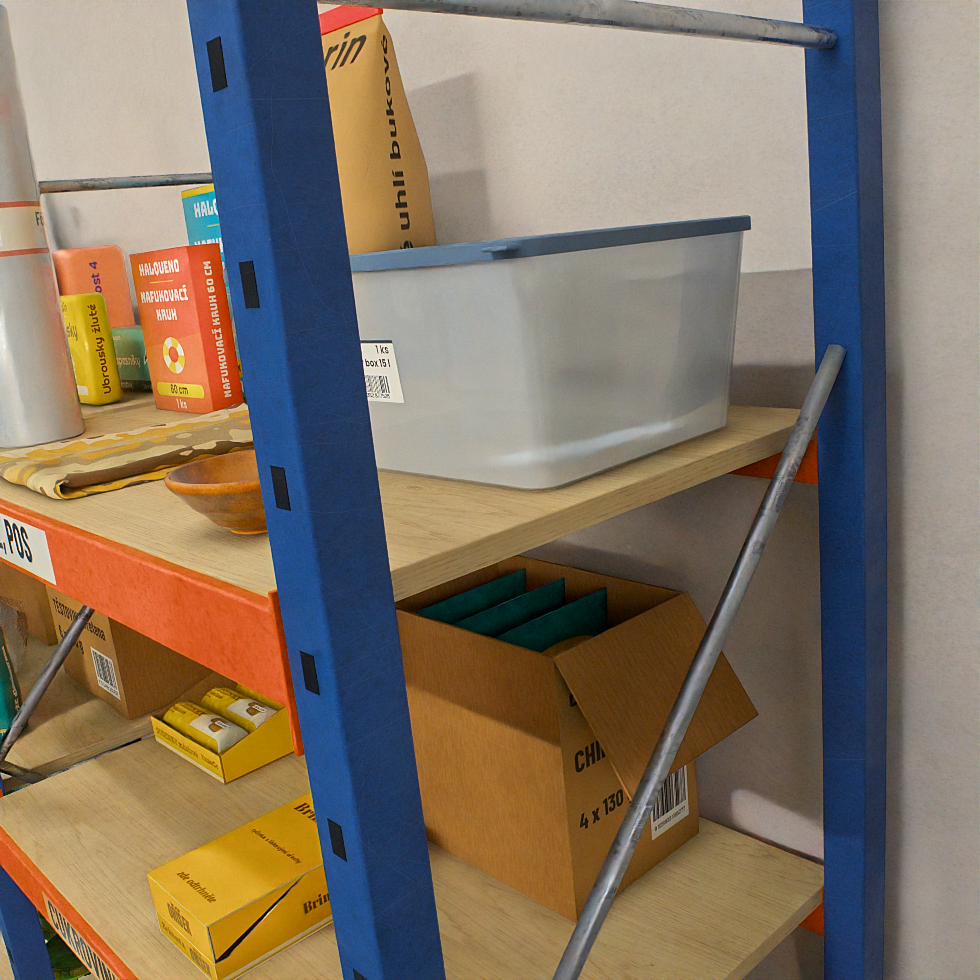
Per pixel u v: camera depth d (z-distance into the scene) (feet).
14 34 7.181
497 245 2.190
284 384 1.575
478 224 4.145
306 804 3.713
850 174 2.664
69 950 5.198
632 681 3.140
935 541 3.031
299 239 1.548
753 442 2.727
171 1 5.484
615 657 3.151
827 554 2.997
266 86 1.480
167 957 3.294
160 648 5.186
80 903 3.627
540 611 3.748
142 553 2.260
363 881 1.789
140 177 4.631
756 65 3.080
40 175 7.414
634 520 3.910
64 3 6.465
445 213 4.275
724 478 3.551
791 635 3.500
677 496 3.725
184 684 5.300
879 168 2.725
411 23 4.146
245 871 3.333
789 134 3.058
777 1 2.978
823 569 3.020
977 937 3.234
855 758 3.093
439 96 4.130
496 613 3.625
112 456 3.149
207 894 3.227
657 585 3.903
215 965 3.105
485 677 3.305
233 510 2.197
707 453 2.619
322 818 1.845
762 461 3.095
